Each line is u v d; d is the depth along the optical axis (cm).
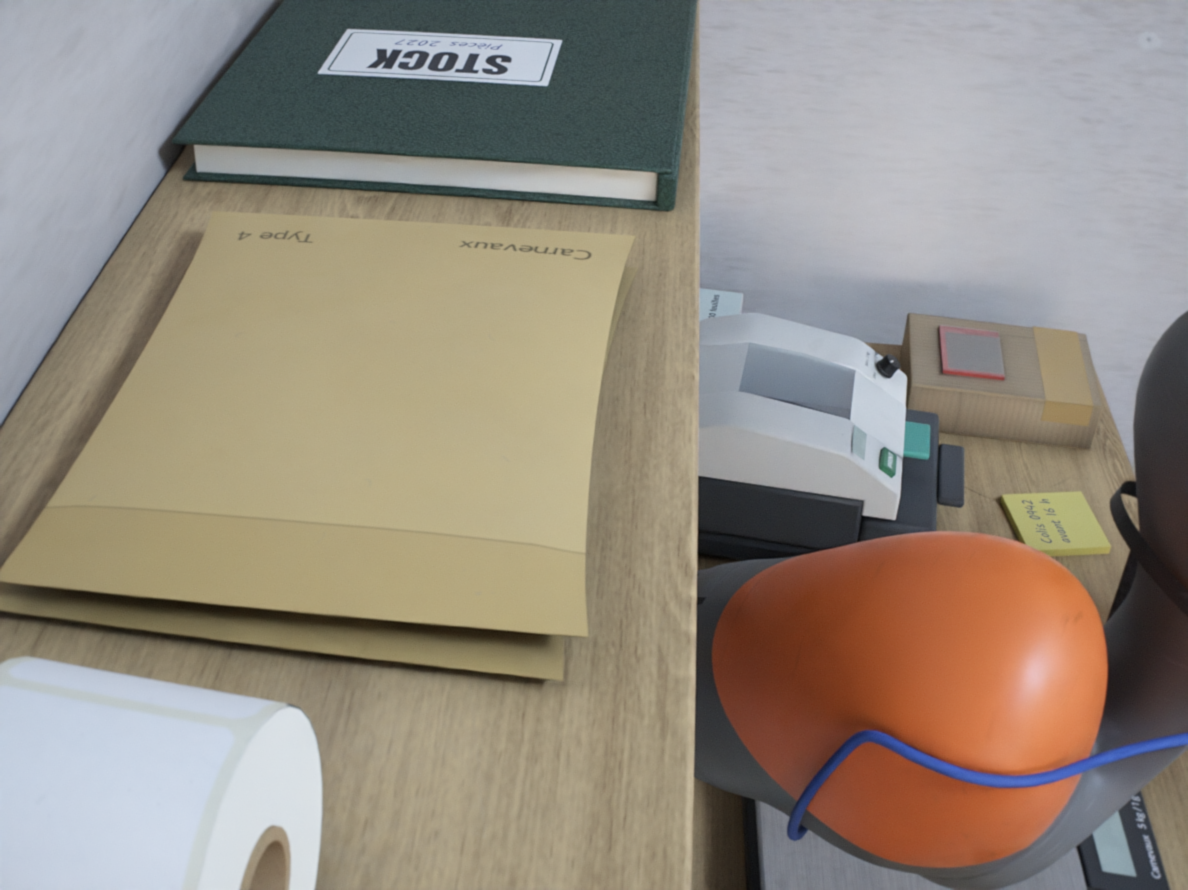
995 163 142.9
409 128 64.2
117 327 54.4
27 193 50.5
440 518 42.9
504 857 35.5
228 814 26.7
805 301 153.9
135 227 60.7
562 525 43.2
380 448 45.3
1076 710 50.7
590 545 45.0
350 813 36.4
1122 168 141.9
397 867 35.1
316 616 41.2
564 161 61.9
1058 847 58.3
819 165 144.7
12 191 49.2
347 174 63.8
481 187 63.5
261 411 46.7
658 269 58.7
